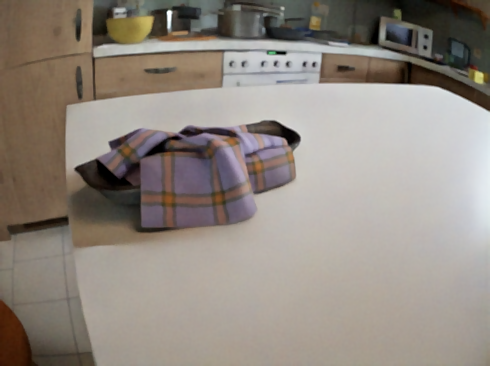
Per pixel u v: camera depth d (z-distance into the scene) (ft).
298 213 1.093
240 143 1.093
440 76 6.338
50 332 3.358
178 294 0.756
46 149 4.472
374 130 1.909
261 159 1.182
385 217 1.093
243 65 5.280
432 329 0.649
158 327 0.662
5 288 3.766
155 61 4.696
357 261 0.891
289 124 1.872
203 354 0.612
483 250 0.911
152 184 0.965
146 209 0.947
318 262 0.885
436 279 0.812
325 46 5.791
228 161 1.006
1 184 4.273
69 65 4.124
